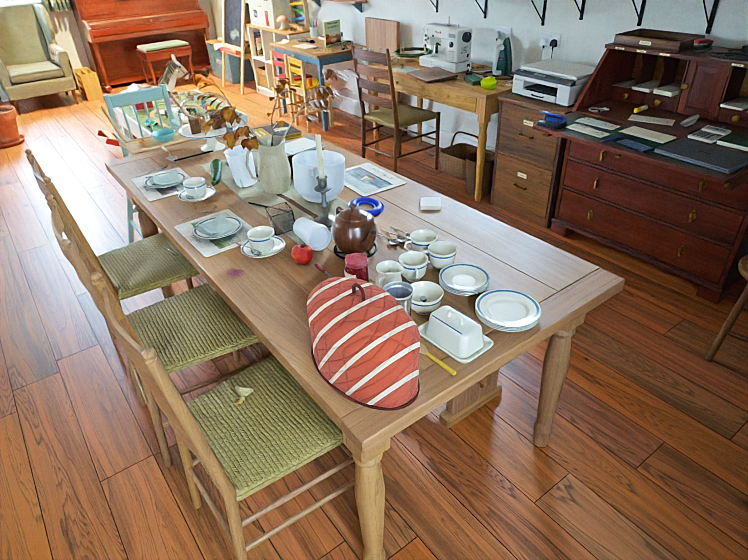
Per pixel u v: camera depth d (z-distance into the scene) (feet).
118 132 9.201
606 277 5.154
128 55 22.565
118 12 21.712
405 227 6.154
